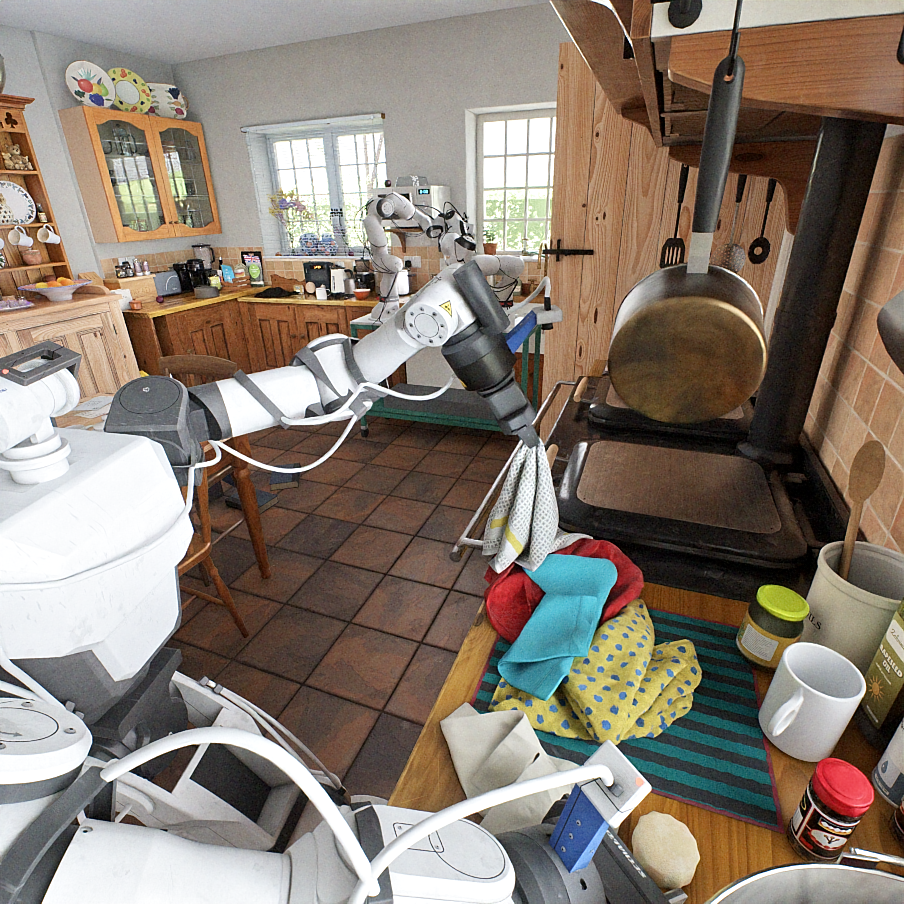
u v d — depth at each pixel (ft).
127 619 1.916
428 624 6.546
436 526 8.543
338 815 0.791
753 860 1.590
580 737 1.955
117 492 1.831
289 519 8.836
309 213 14.294
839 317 3.766
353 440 11.766
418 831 0.823
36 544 1.530
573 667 2.121
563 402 7.505
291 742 5.119
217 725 2.499
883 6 1.438
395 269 10.295
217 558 7.886
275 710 5.456
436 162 12.126
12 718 0.874
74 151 11.384
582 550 2.799
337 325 13.290
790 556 2.769
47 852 0.747
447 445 11.402
